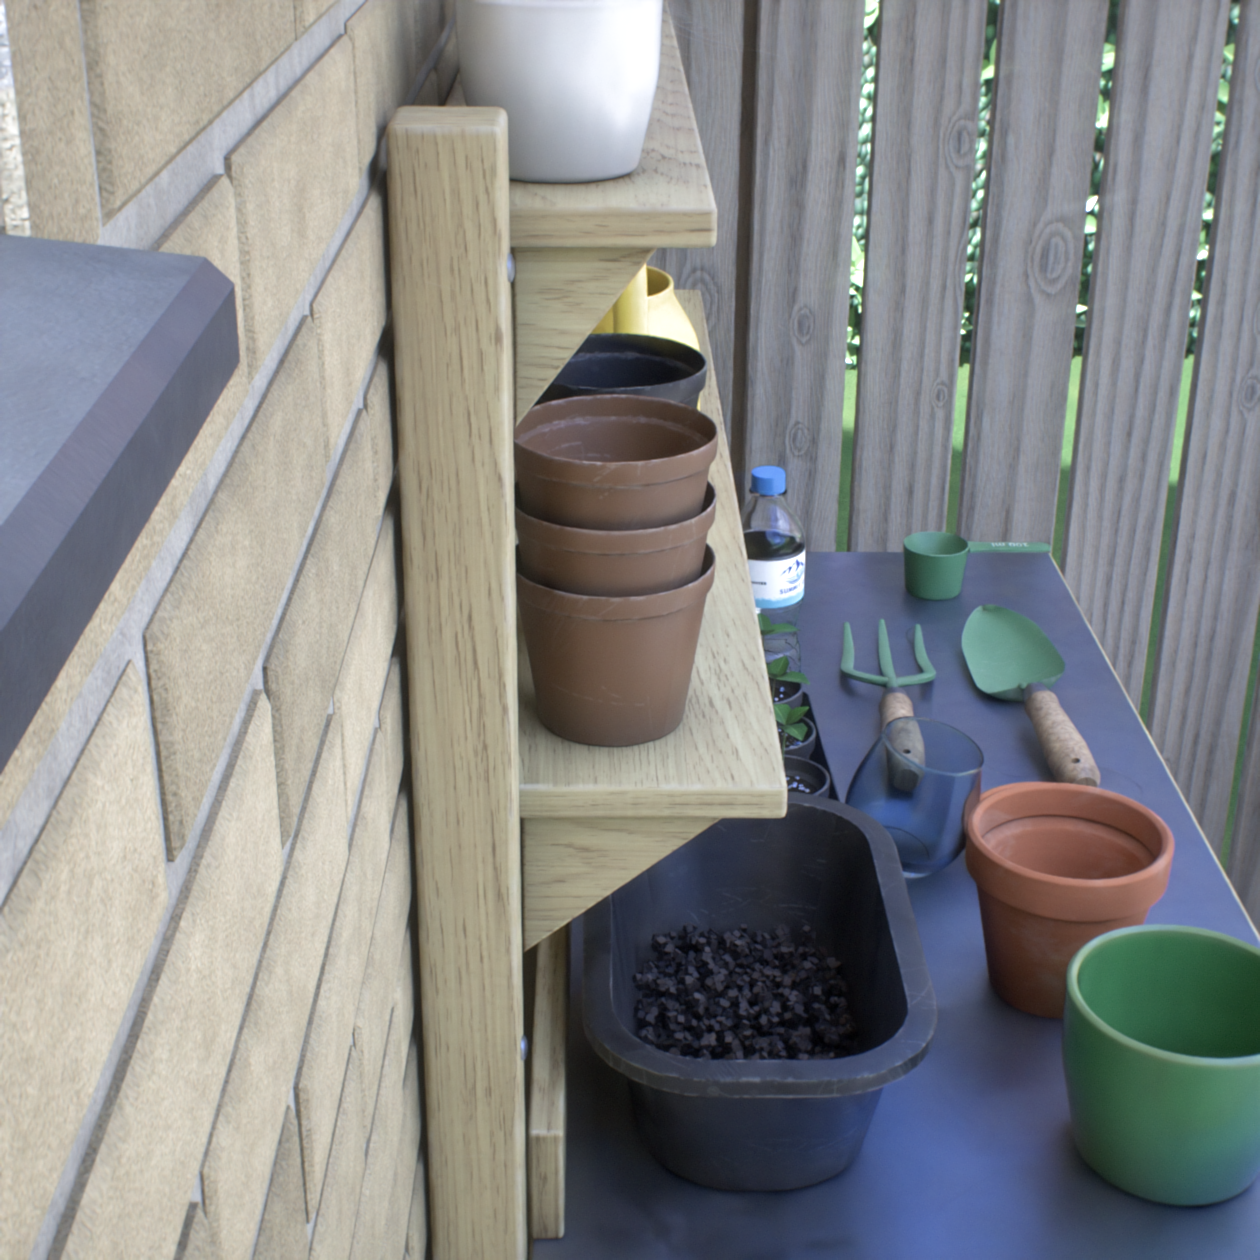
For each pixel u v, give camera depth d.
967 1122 1.122
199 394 0.269
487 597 0.829
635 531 0.894
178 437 0.256
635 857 0.948
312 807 0.596
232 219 0.454
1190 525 1.959
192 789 0.417
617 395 0.969
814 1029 1.149
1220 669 2.025
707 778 0.927
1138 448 1.925
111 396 0.234
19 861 0.305
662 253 1.841
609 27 0.812
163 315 0.264
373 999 0.752
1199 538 1.965
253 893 0.484
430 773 0.863
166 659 0.394
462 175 0.756
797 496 1.942
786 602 1.531
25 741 0.294
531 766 0.936
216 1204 0.450
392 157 0.754
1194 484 1.942
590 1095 1.141
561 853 0.947
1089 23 1.760
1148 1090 1.018
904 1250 1.026
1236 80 1.783
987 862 1.177
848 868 1.232
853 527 1.956
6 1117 0.289
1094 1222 1.047
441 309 0.778
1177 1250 1.028
